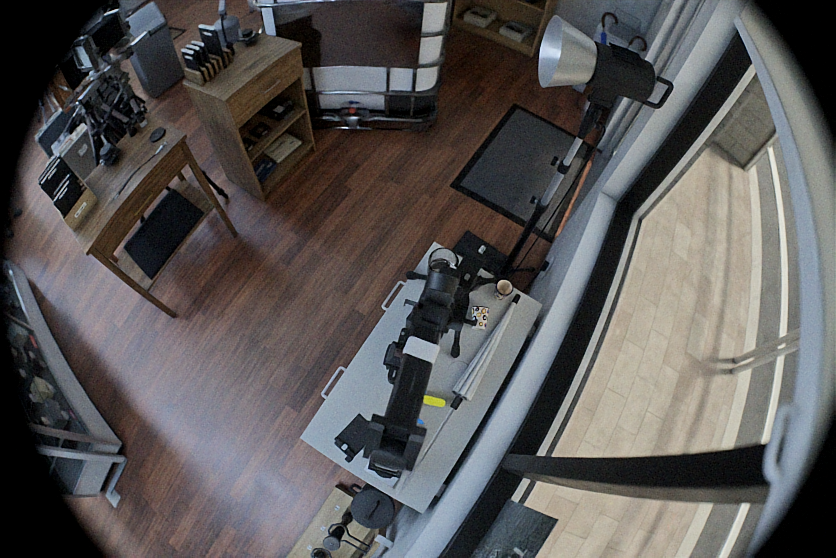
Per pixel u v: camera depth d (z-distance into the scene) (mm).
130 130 1177
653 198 1177
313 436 941
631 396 1771
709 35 612
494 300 1142
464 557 779
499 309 1132
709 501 258
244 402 1607
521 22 2834
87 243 1001
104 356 1570
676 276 2093
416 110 2208
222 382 1630
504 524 701
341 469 1538
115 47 2794
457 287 935
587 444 1660
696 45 663
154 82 2258
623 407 1745
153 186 1204
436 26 1648
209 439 1508
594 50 652
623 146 1236
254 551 1309
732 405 1770
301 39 1621
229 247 1912
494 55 2792
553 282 1319
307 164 2167
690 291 2061
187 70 1291
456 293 925
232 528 1341
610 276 1131
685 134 872
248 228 1967
